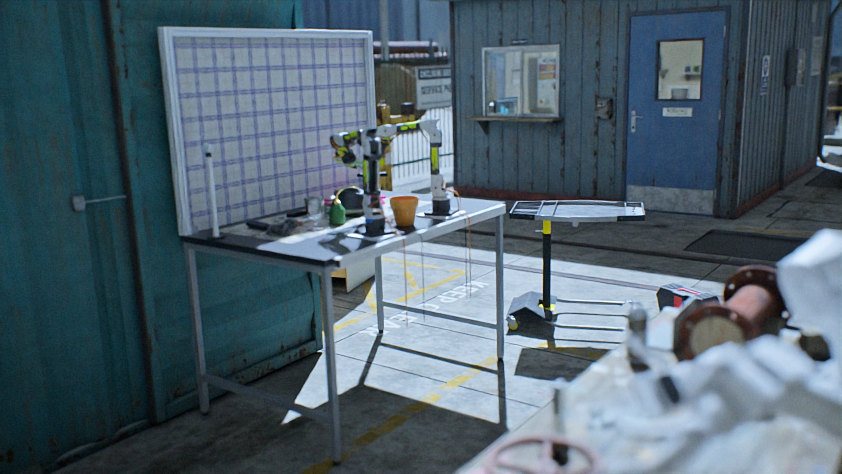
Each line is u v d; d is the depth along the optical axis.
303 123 4.169
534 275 6.027
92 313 3.422
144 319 3.550
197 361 3.728
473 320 4.400
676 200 8.095
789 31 8.897
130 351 3.628
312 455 3.368
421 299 5.514
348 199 3.913
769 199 8.775
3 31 3.029
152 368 3.615
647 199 8.278
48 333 3.303
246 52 3.805
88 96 3.337
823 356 2.313
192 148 3.607
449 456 3.321
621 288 5.622
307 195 4.251
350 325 5.017
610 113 8.287
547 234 4.813
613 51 8.188
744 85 7.510
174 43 3.471
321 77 4.243
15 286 3.136
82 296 3.375
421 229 3.564
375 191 3.408
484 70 9.140
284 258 3.197
